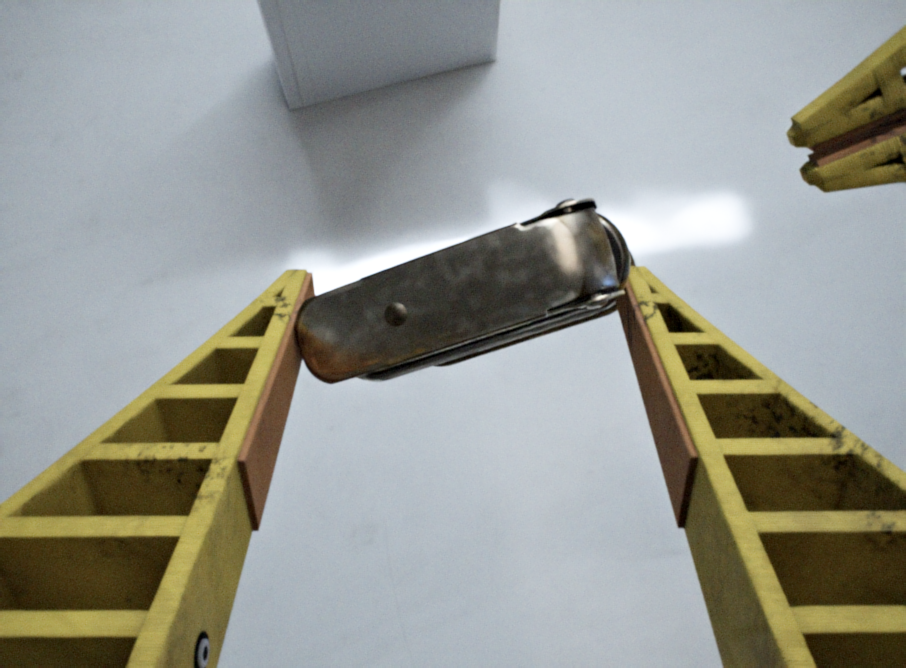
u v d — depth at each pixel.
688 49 0.424
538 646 0.316
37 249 0.376
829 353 0.362
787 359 0.361
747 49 0.424
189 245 0.378
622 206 0.389
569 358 0.360
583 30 0.427
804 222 0.387
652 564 0.328
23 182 0.389
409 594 0.322
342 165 0.395
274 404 0.124
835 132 0.124
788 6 0.435
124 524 0.096
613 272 0.127
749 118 0.408
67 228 0.380
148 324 0.363
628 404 0.352
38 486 0.102
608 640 0.317
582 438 0.346
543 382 0.355
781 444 0.108
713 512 0.100
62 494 0.105
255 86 0.411
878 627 0.082
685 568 0.327
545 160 0.398
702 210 0.388
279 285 0.150
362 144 0.399
